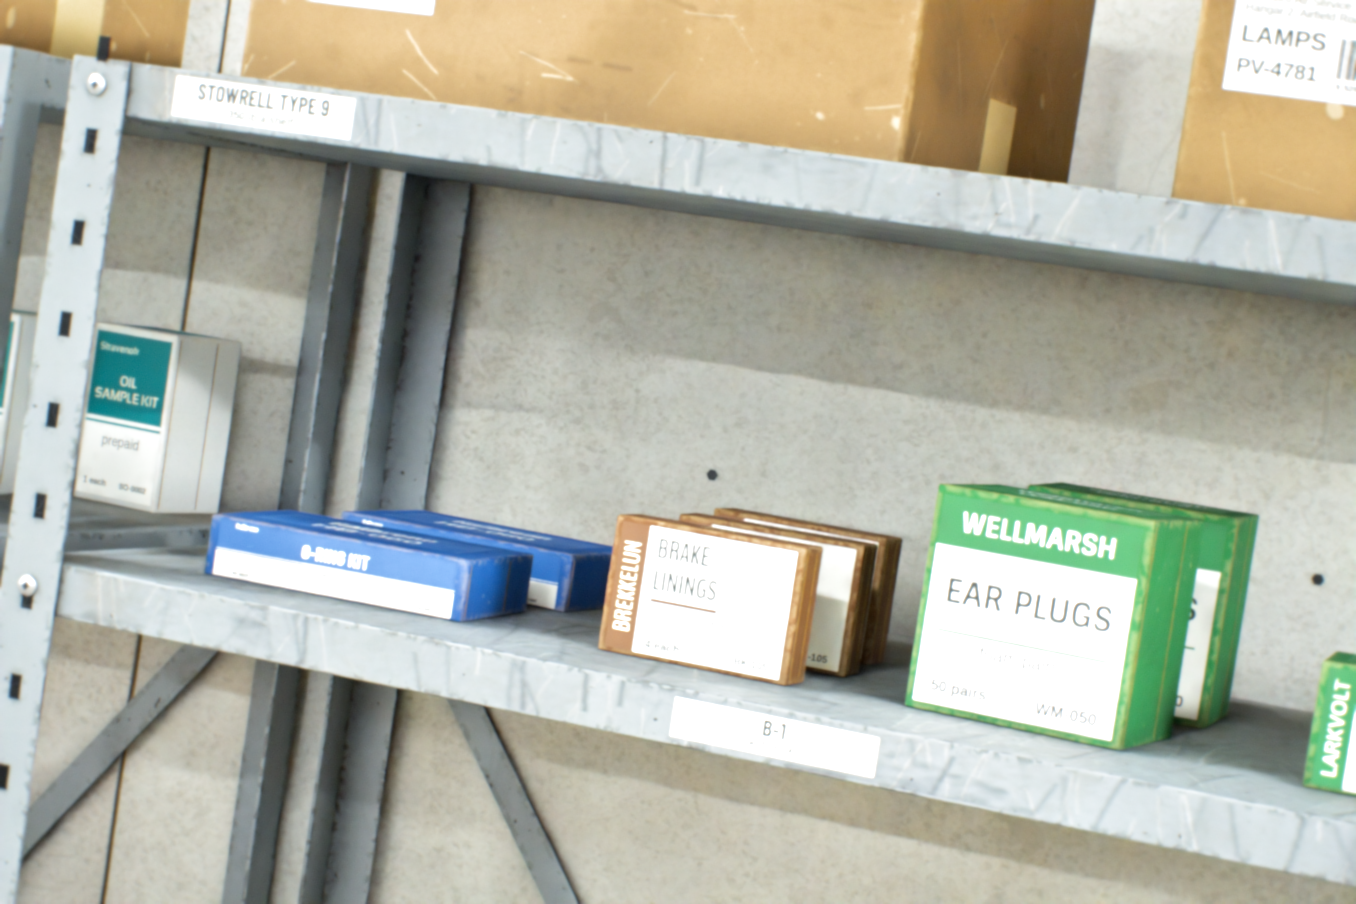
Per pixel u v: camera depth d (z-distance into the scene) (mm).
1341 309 1894
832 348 2014
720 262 2042
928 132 1602
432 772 2119
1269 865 1453
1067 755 1524
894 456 1998
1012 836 1969
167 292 2195
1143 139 1939
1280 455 1907
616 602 1662
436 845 2118
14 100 1713
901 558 1996
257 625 1650
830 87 1587
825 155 1534
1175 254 1470
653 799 2059
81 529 1880
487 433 2104
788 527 1796
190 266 2190
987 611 1599
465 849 2110
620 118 1634
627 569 1660
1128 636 1566
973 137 1670
